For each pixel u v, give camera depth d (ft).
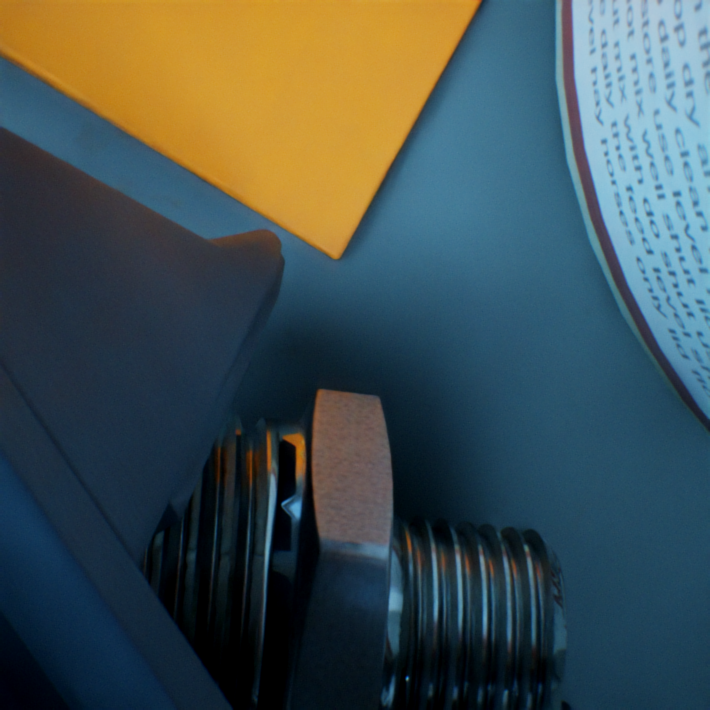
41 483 0.186
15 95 0.483
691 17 0.332
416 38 0.486
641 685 0.507
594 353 0.501
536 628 0.414
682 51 0.343
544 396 0.500
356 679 0.385
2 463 0.180
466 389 0.498
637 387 0.503
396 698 0.408
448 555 0.426
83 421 0.211
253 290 0.373
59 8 0.464
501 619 0.415
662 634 0.507
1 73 0.482
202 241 0.348
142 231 0.301
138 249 0.291
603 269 0.491
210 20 0.473
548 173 0.498
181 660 0.197
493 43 0.495
